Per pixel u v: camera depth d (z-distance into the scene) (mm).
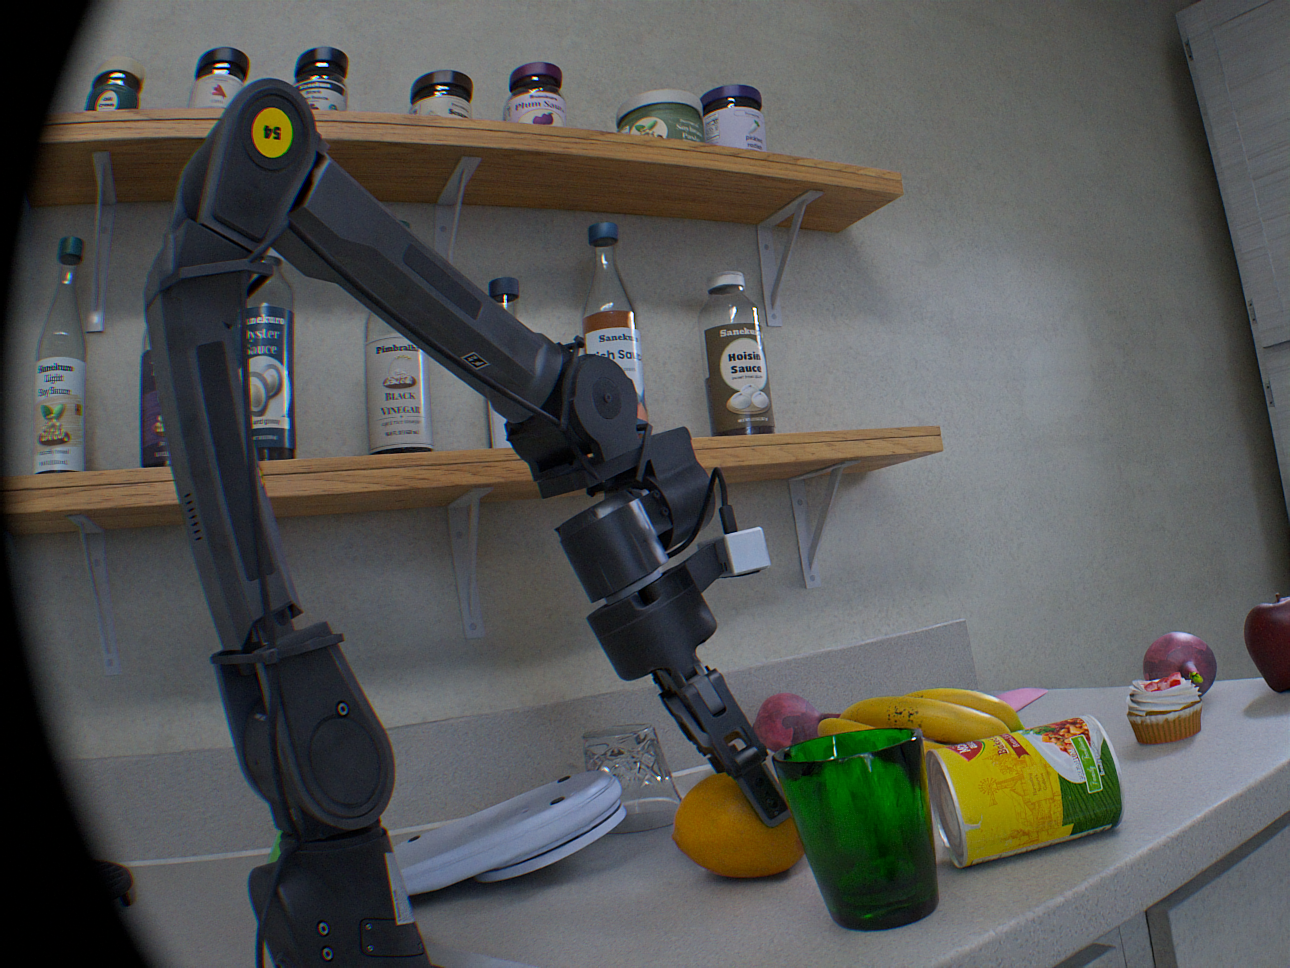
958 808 527
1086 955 525
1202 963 587
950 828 564
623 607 532
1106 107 1831
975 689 1274
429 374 763
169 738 529
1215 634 1744
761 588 1091
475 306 463
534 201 932
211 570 288
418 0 847
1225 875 624
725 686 524
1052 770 552
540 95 866
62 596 460
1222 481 1858
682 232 1098
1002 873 529
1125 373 1695
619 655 538
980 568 1355
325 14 750
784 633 1101
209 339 291
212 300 292
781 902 513
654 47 1100
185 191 308
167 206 599
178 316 275
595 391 535
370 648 729
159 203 591
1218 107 1893
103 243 532
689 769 946
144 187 554
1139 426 1694
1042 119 1670
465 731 770
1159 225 1878
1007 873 528
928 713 759
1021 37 1677
